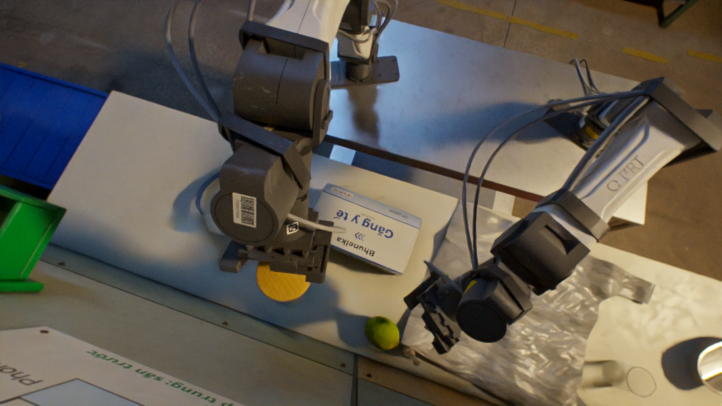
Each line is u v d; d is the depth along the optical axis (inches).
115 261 28.07
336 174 30.12
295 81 10.63
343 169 30.24
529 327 26.43
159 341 14.41
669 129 14.70
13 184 66.05
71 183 29.86
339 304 27.20
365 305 27.18
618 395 25.50
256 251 13.93
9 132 50.55
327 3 12.60
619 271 26.93
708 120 14.34
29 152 49.71
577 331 26.58
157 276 27.75
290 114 11.02
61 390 8.34
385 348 24.73
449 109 31.92
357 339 26.51
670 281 27.71
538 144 30.99
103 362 10.52
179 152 30.65
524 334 26.14
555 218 15.29
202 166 30.30
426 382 24.90
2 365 8.53
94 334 12.78
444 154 30.71
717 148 14.10
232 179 9.68
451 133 31.26
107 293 19.10
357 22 18.26
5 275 13.85
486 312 14.73
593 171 15.54
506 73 32.97
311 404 13.28
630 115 14.55
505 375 25.27
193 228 28.81
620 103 18.16
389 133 31.26
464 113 31.81
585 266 27.58
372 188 29.78
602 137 14.89
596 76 32.89
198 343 15.90
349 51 25.48
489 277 16.00
